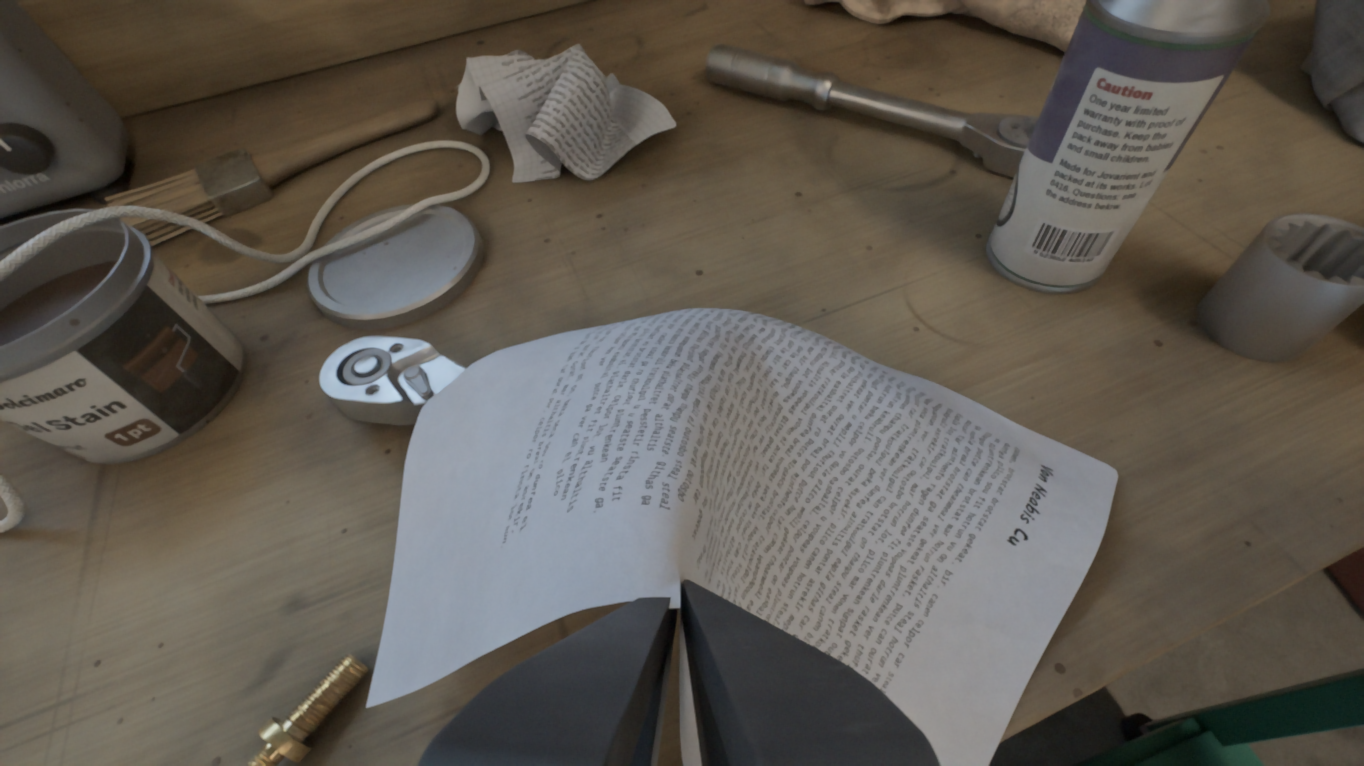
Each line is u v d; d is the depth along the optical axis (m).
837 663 0.086
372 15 0.512
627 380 0.196
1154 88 0.227
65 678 0.235
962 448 0.244
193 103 0.509
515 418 0.212
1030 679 0.210
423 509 0.222
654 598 0.121
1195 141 0.379
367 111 0.479
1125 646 0.214
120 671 0.235
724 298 0.329
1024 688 0.207
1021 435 0.262
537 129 0.360
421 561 0.210
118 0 0.447
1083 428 0.266
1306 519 0.235
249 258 0.380
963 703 0.205
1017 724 0.202
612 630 0.101
